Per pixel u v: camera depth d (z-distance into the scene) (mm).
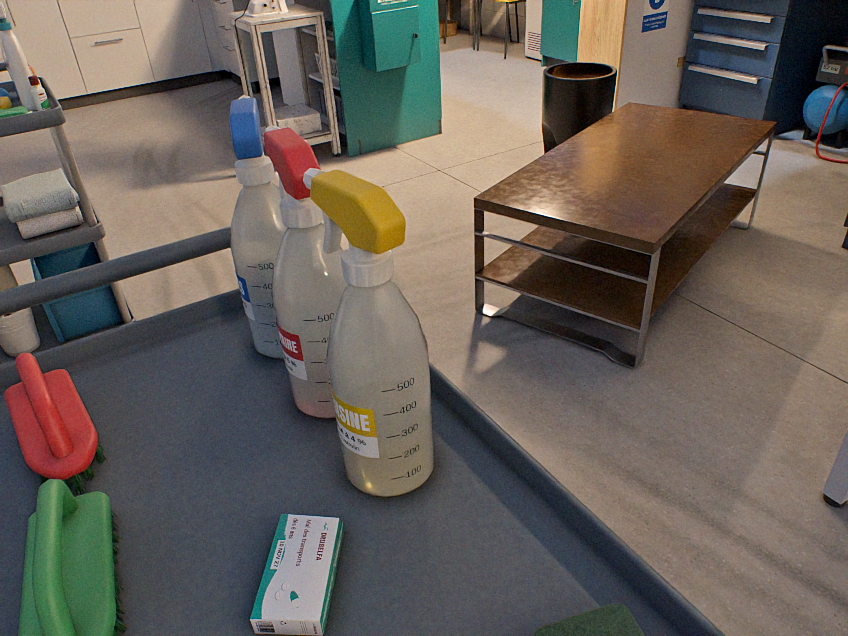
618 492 1663
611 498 1649
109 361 728
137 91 5237
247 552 508
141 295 2624
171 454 602
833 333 2157
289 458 589
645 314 1959
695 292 2408
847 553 1482
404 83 3772
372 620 455
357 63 3571
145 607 474
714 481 1674
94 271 760
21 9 4582
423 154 3773
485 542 503
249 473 576
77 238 1888
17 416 601
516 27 5937
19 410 608
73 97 5025
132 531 531
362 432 502
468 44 6139
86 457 553
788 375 1997
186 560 505
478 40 5808
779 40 3370
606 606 419
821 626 1346
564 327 2222
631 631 405
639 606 452
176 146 4151
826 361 2041
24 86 1792
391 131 3867
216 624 459
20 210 1855
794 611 1376
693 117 2676
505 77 5078
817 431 1798
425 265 2693
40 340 2085
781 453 1739
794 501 1609
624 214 1974
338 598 471
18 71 1773
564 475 1720
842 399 1896
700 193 2066
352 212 428
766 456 1734
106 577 454
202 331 767
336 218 446
